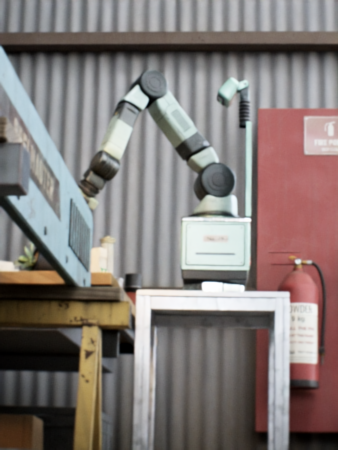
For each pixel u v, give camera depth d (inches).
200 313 157.57
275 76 233.52
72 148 232.27
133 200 228.80
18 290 115.42
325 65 233.48
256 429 211.31
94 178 150.50
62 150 231.91
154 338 157.87
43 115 234.39
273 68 234.22
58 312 115.39
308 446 214.76
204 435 216.38
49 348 163.04
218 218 150.05
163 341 221.53
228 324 158.39
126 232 226.89
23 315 115.37
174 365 219.82
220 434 216.40
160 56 236.21
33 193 91.97
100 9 239.28
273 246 219.83
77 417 109.71
